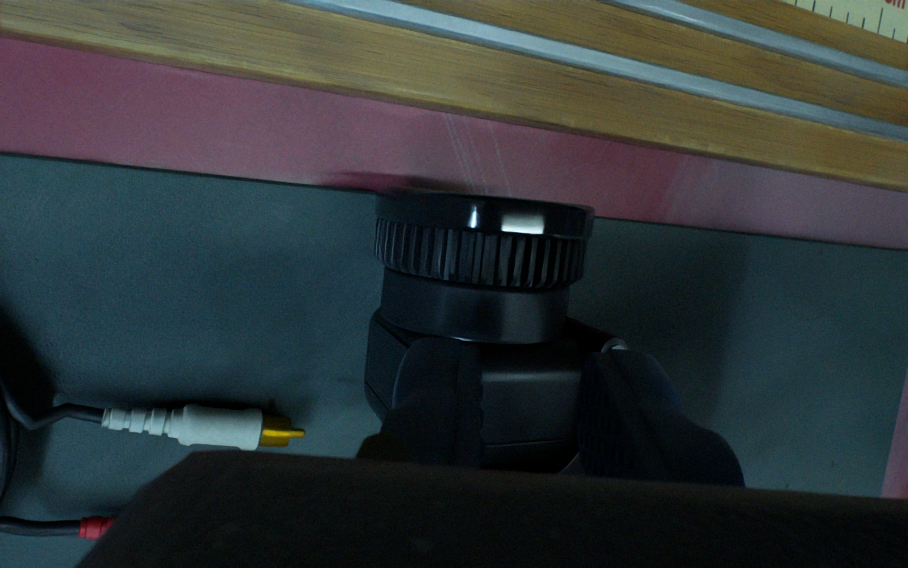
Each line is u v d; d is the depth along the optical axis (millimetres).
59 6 141
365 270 194
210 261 175
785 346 278
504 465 160
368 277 195
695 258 248
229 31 156
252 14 158
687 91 213
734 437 274
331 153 187
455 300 149
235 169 177
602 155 226
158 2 149
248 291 181
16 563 167
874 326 302
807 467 298
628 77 202
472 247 143
